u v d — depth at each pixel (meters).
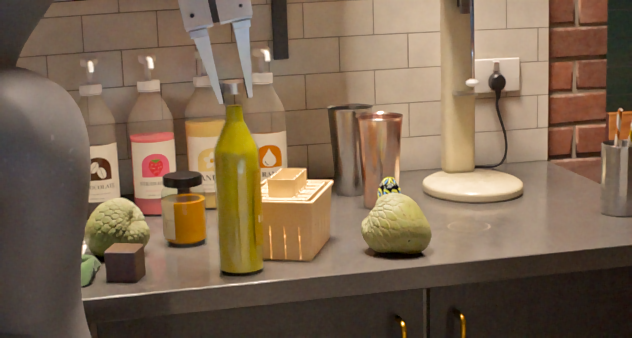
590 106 2.591
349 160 2.278
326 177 2.478
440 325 1.893
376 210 1.868
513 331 1.927
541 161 2.575
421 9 2.428
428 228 1.876
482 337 1.916
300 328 1.838
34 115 1.242
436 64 2.467
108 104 2.333
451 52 2.290
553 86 2.558
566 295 1.932
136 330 1.778
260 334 1.825
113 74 2.319
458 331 1.903
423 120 2.494
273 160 2.221
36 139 1.239
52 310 1.319
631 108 2.604
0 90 1.244
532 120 2.552
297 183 1.893
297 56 2.395
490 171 2.369
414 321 1.880
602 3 2.532
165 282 1.787
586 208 2.147
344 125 2.255
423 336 1.911
